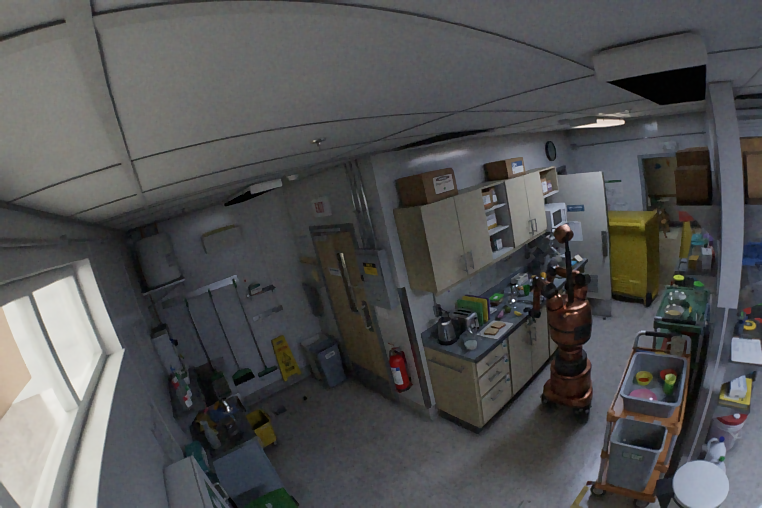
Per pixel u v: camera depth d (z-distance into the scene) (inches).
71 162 18.60
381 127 54.13
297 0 11.10
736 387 52.94
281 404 160.59
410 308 119.13
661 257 214.35
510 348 118.29
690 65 18.21
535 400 123.30
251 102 23.06
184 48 11.80
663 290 169.69
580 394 104.40
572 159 200.60
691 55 17.74
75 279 45.10
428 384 126.73
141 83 13.11
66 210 32.99
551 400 111.06
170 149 27.77
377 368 149.21
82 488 17.37
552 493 79.59
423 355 124.19
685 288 102.26
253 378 165.37
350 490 100.15
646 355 72.27
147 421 46.35
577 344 99.99
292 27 13.49
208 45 12.43
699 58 17.31
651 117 150.70
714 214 59.04
